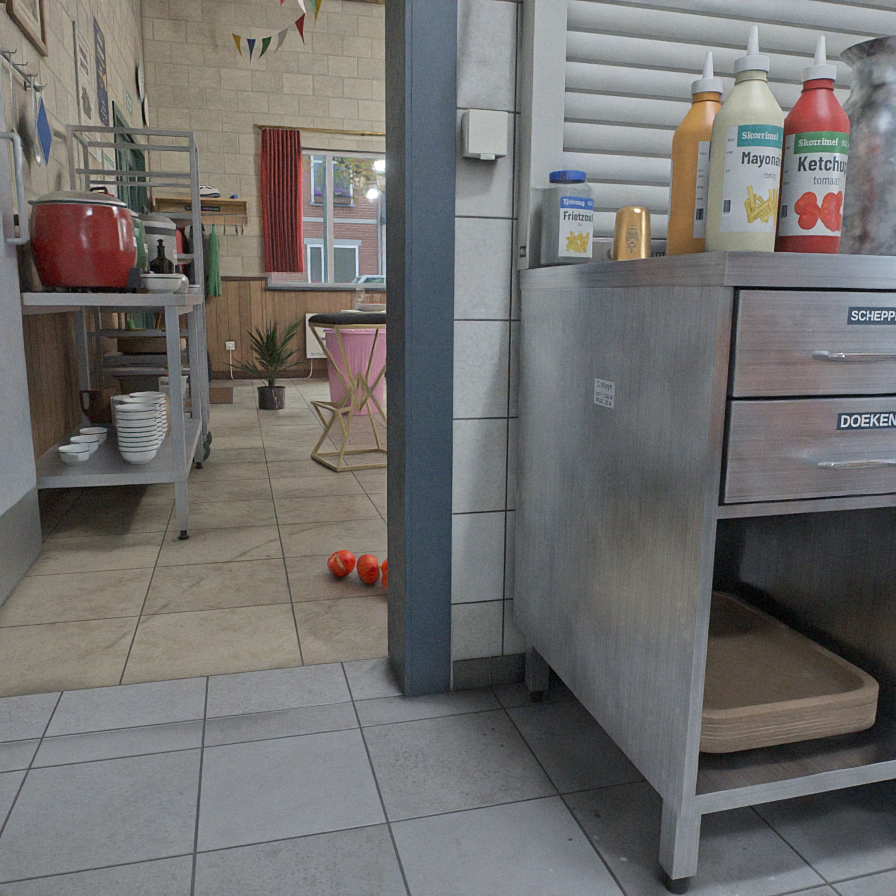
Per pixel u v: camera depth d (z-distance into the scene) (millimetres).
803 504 1012
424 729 1566
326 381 8095
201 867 1176
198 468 3914
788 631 1414
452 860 1199
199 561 2546
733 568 1647
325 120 8006
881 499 1044
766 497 983
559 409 1401
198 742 1510
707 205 981
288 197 7931
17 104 2985
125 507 3186
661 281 1048
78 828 1259
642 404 1111
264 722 1584
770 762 1132
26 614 2105
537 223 1514
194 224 3830
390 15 1566
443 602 1671
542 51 1457
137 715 1604
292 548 2690
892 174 1076
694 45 1559
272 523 2985
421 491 1613
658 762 1104
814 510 1019
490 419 1631
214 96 7697
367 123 8118
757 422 960
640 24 1520
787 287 964
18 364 2403
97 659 1849
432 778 1405
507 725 1584
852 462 961
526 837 1252
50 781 1380
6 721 1573
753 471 971
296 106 7911
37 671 1785
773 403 961
